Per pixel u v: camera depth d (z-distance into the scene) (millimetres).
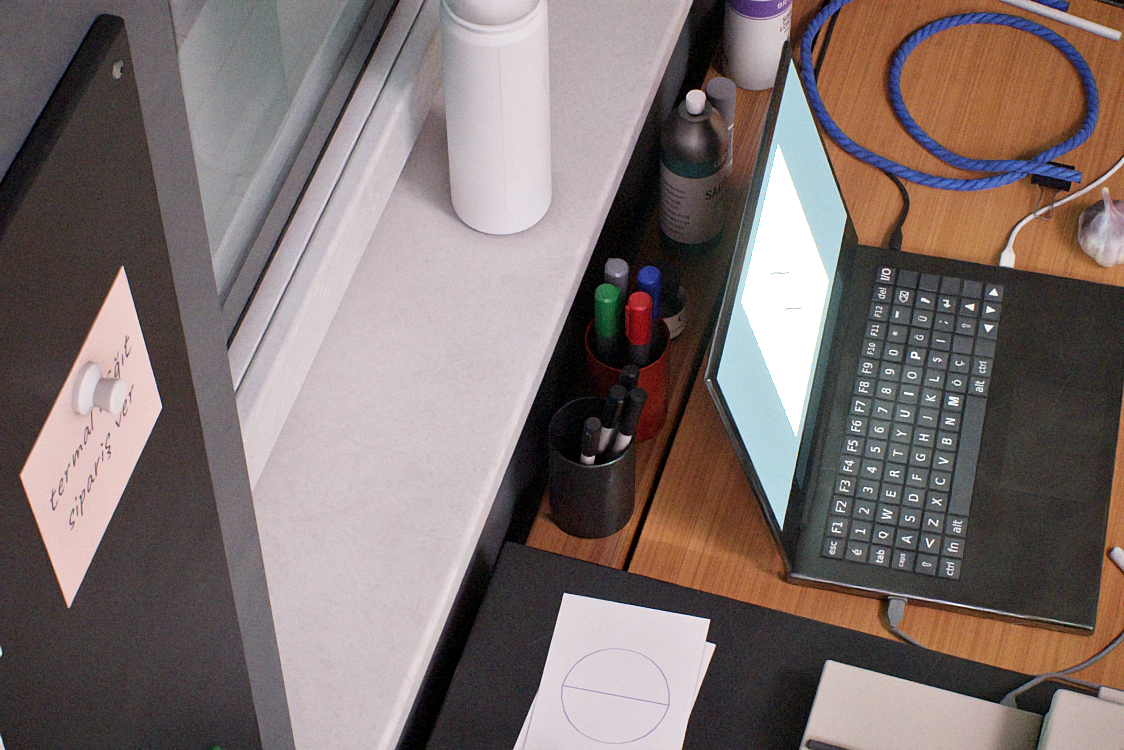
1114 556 2023
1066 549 2018
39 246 1043
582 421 2030
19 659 1123
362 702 1764
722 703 1888
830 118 2284
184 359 1235
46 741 1176
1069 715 1777
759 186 1962
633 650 1913
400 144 1967
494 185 1957
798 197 2047
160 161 1182
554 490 2022
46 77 1043
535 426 2095
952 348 2133
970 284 2171
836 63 2340
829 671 1850
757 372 1942
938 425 2088
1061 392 2106
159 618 1286
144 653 1276
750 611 1933
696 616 1931
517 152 1934
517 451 2052
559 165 2044
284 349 1815
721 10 2472
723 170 2135
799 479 2025
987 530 2029
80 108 1050
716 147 2106
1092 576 2003
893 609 1991
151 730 1313
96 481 1160
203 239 1259
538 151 1949
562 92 2090
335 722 1755
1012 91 2318
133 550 1228
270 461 1881
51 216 1047
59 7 1039
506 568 1958
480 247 1996
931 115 2302
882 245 2216
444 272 1982
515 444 1915
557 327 1962
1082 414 2093
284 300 1839
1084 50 2346
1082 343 2135
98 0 1074
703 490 2071
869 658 1908
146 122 1155
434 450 1885
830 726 1824
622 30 2129
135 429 1191
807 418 2049
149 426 1208
